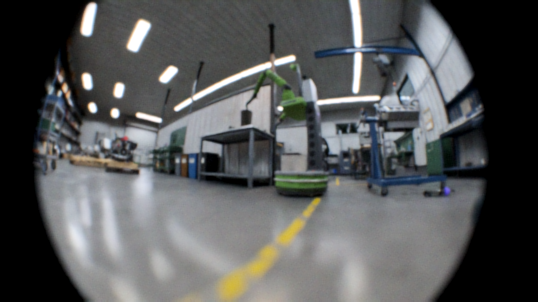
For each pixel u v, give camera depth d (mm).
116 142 2091
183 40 3244
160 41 2940
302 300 161
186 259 278
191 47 3677
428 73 1269
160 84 5595
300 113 1668
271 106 2656
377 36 2292
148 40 2659
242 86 6703
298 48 3929
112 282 75
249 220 676
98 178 963
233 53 4307
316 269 262
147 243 288
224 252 354
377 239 328
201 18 2510
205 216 674
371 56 3298
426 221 270
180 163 3516
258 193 1587
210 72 5351
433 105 1487
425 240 171
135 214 469
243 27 3087
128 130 8743
